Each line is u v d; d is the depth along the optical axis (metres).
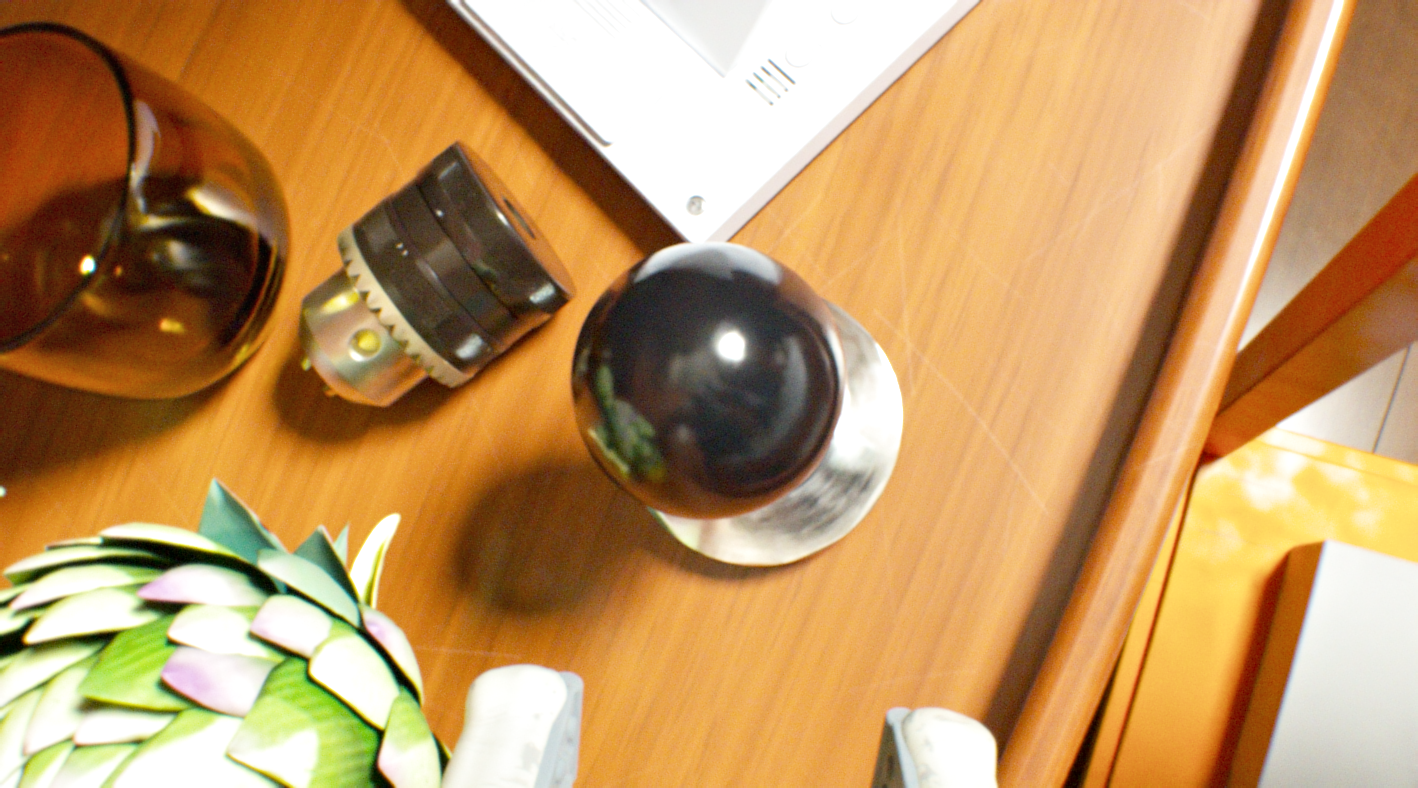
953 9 0.292
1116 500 0.260
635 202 0.314
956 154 0.298
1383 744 0.770
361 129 0.334
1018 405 0.287
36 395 0.346
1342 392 1.106
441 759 0.251
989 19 0.301
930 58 0.303
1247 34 0.287
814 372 0.217
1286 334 0.604
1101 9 0.296
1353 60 1.143
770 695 0.290
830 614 0.290
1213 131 0.286
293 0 0.345
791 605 0.292
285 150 0.338
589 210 0.316
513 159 0.323
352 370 0.285
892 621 0.286
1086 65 0.295
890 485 0.291
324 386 0.299
